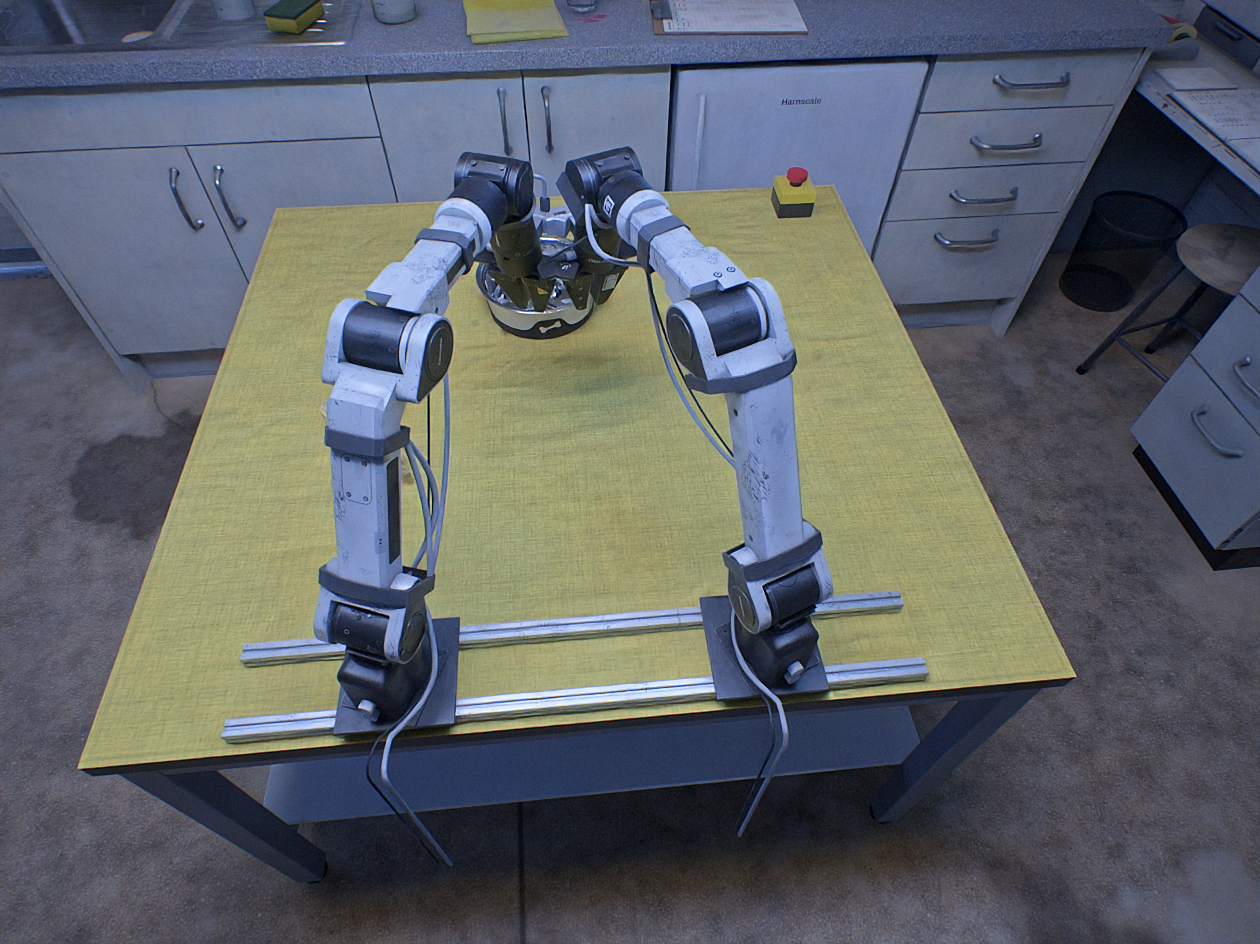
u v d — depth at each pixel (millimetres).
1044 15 1640
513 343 1242
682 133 1685
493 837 1410
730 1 1657
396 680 777
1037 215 1988
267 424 1122
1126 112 2217
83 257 1774
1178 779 1493
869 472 1079
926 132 1769
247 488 1047
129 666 881
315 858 1317
